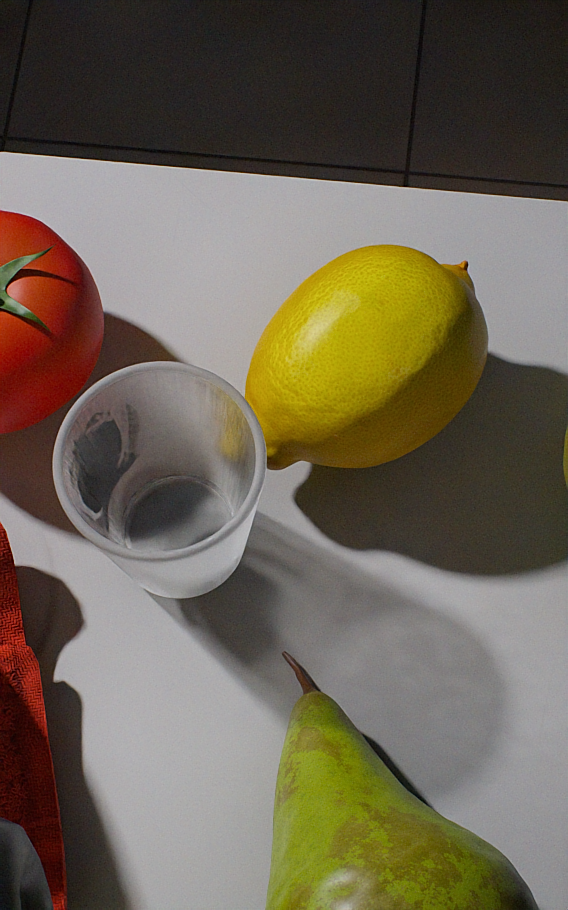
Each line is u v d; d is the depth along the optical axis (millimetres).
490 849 394
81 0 1512
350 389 426
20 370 435
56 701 449
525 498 464
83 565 461
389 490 466
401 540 461
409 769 441
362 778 409
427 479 466
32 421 450
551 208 492
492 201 494
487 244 489
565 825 435
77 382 449
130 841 437
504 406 473
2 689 438
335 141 1459
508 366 477
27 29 1505
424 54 1485
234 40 1494
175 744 444
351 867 381
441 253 489
